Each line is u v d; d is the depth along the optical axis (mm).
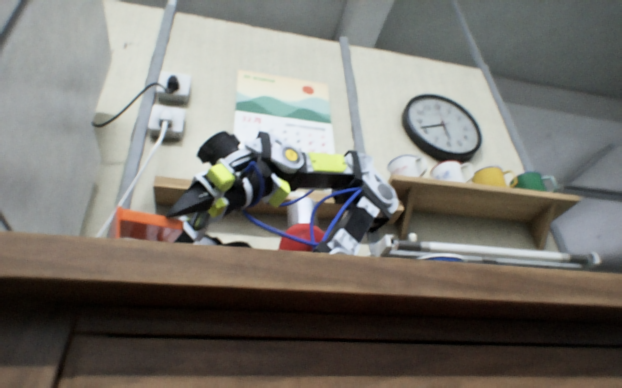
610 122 4202
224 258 295
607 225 6769
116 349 281
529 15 3607
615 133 4343
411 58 1639
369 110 1404
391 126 1386
